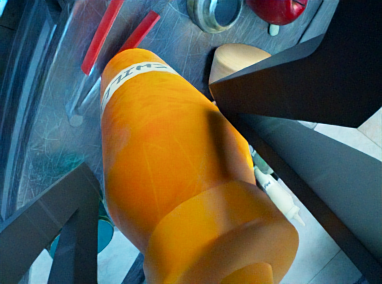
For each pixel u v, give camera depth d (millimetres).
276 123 61
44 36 300
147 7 253
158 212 64
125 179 72
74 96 240
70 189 68
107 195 79
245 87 53
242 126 69
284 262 62
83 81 233
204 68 361
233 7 286
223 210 53
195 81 365
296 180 51
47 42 256
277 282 68
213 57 359
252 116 65
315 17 456
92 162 328
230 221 50
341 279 590
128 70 131
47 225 53
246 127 66
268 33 407
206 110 82
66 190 66
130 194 70
